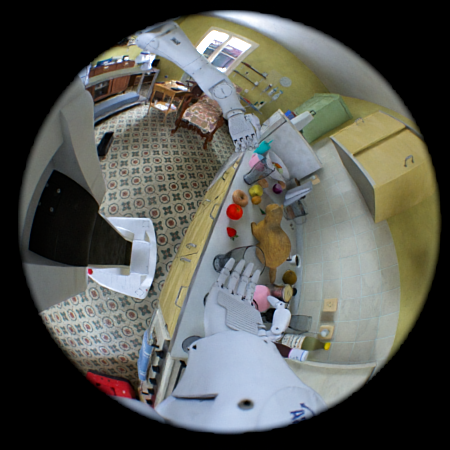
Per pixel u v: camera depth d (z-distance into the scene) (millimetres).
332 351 212
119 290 477
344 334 231
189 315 285
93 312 425
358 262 373
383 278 214
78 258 79
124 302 671
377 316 146
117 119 947
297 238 781
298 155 824
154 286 894
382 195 235
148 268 697
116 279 489
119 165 949
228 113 299
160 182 1225
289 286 421
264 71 1183
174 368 187
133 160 1068
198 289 331
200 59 130
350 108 616
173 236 1157
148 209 1074
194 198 1432
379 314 142
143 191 1082
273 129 721
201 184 1555
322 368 154
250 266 233
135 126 1140
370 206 364
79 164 56
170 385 130
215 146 1993
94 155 80
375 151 249
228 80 226
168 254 1073
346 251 460
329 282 462
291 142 757
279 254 430
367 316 192
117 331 496
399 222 206
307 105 1072
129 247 419
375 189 242
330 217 638
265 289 383
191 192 1432
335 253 513
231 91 237
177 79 1501
